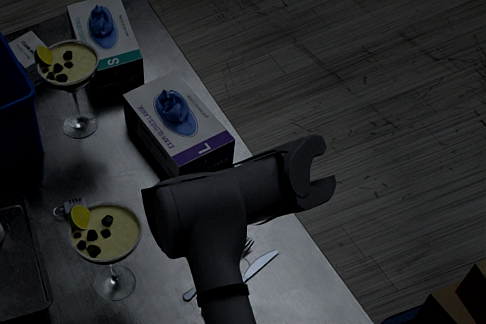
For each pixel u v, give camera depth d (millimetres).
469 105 2414
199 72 2715
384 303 2075
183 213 534
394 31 2655
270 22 2795
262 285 1147
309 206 706
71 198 1312
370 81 2545
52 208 1306
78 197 1311
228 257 529
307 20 2765
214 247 530
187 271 1184
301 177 701
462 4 2667
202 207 531
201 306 534
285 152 722
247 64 2695
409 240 2175
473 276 1570
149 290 1176
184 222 535
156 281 1183
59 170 1355
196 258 536
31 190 1338
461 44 2565
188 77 1432
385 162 2346
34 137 1326
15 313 1158
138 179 1311
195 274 539
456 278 2083
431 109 2432
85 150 1372
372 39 2653
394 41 2628
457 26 2614
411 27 2651
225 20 2845
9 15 3086
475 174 2265
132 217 1065
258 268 1160
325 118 2489
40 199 1323
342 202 2289
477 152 2308
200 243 533
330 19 2746
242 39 2771
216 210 531
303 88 2582
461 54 2540
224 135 1248
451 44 2573
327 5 2790
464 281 1611
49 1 3093
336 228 2240
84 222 1068
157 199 550
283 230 1198
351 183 2323
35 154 1368
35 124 1300
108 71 1399
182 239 542
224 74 2687
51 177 1348
